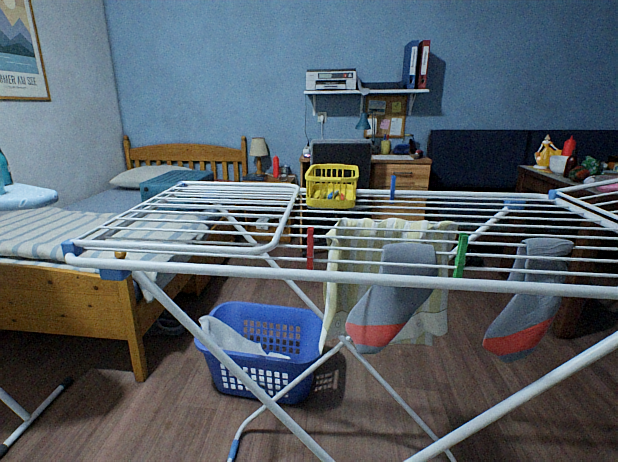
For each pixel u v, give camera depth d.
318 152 2.369
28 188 1.146
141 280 0.616
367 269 0.797
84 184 2.902
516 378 1.584
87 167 2.931
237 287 2.382
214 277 2.521
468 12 2.713
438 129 3.007
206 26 3.006
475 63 2.814
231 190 0.952
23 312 1.563
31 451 1.272
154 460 1.236
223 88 3.148
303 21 2.891
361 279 0.512
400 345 1.804
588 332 1.891
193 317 2.055
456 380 1.576
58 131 2.611
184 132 3.325
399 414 1.408
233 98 3.163
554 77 2.769
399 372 1.625
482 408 1.432
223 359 0.647
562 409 1.424
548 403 1.452
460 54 2.809
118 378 1.605
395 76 2.924
